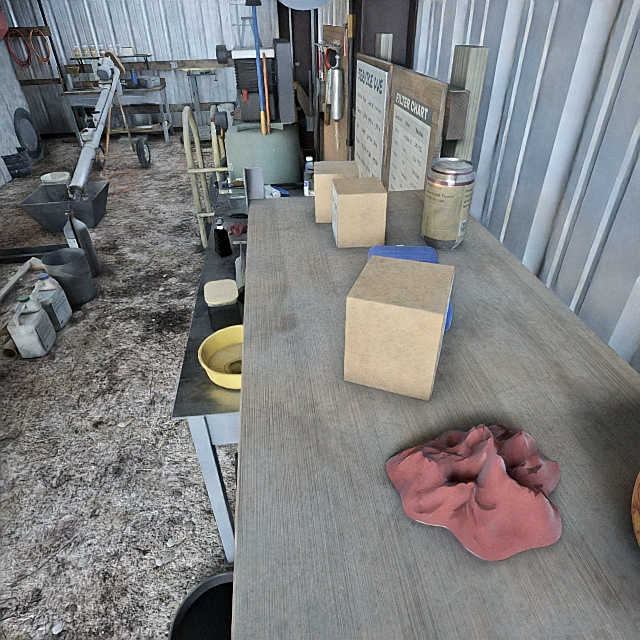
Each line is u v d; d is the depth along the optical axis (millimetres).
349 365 416
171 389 2621
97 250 4209
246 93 2625
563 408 395
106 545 1850
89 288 3421
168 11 7382
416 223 744
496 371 437
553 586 273
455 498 298
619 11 710
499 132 1056
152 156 7008
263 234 719
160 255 4092
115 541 1864
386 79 1219
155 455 2228
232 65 7777
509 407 397
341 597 271
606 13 722
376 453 359
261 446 367
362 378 419
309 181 2329
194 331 1581
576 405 397
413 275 400
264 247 679
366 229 657
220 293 1545
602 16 727
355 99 1728
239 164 2926
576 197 811
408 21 1594
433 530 305
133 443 2294
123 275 3790
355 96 1723
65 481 2111
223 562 1785
